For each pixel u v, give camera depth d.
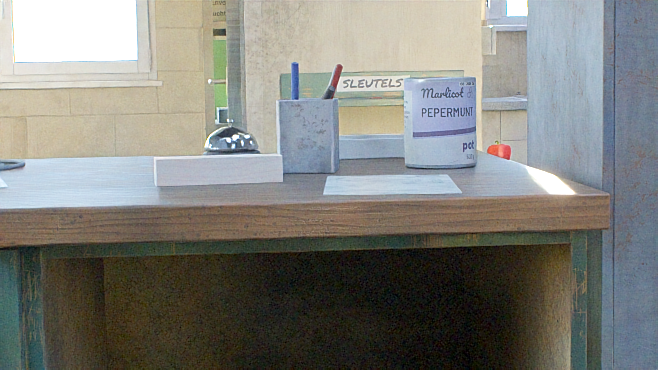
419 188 1.335
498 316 1.674
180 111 6.133
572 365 1.321
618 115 1.539
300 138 1.547
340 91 3.276
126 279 1.873
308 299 1.901
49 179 1.536
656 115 1.544
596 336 1.587
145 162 1.789
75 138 6.101
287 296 1.897
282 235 1.245
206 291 1.886
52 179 1.535
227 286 1.888
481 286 1.783
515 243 1.303
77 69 6.161
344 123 3.298
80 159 1.871
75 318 1.522
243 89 3.306
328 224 1.248
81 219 1.226
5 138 6.072
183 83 6.121
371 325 1.913
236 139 1.771
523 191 1.297
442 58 3.304
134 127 6.121
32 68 6.141
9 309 1.243
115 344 1.882
